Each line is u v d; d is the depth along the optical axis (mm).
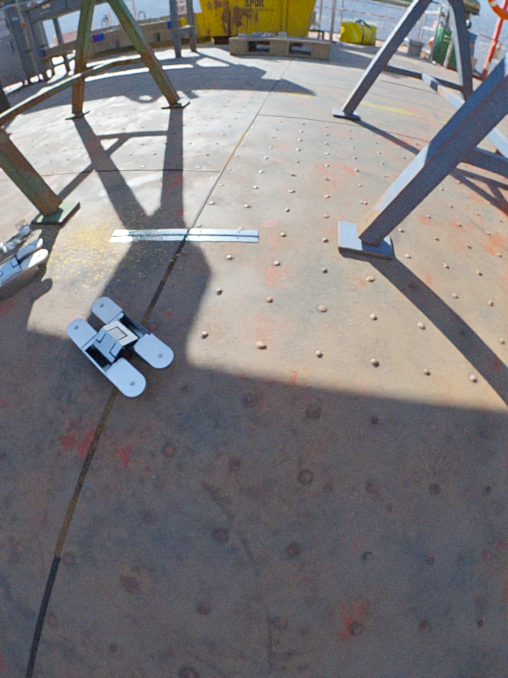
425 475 298
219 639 211
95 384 367
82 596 226
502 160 315
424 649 188
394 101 1147
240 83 1228
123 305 439
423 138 863
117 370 343
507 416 329
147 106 1043
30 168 504
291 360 387
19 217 605
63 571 239
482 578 223
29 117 1224
